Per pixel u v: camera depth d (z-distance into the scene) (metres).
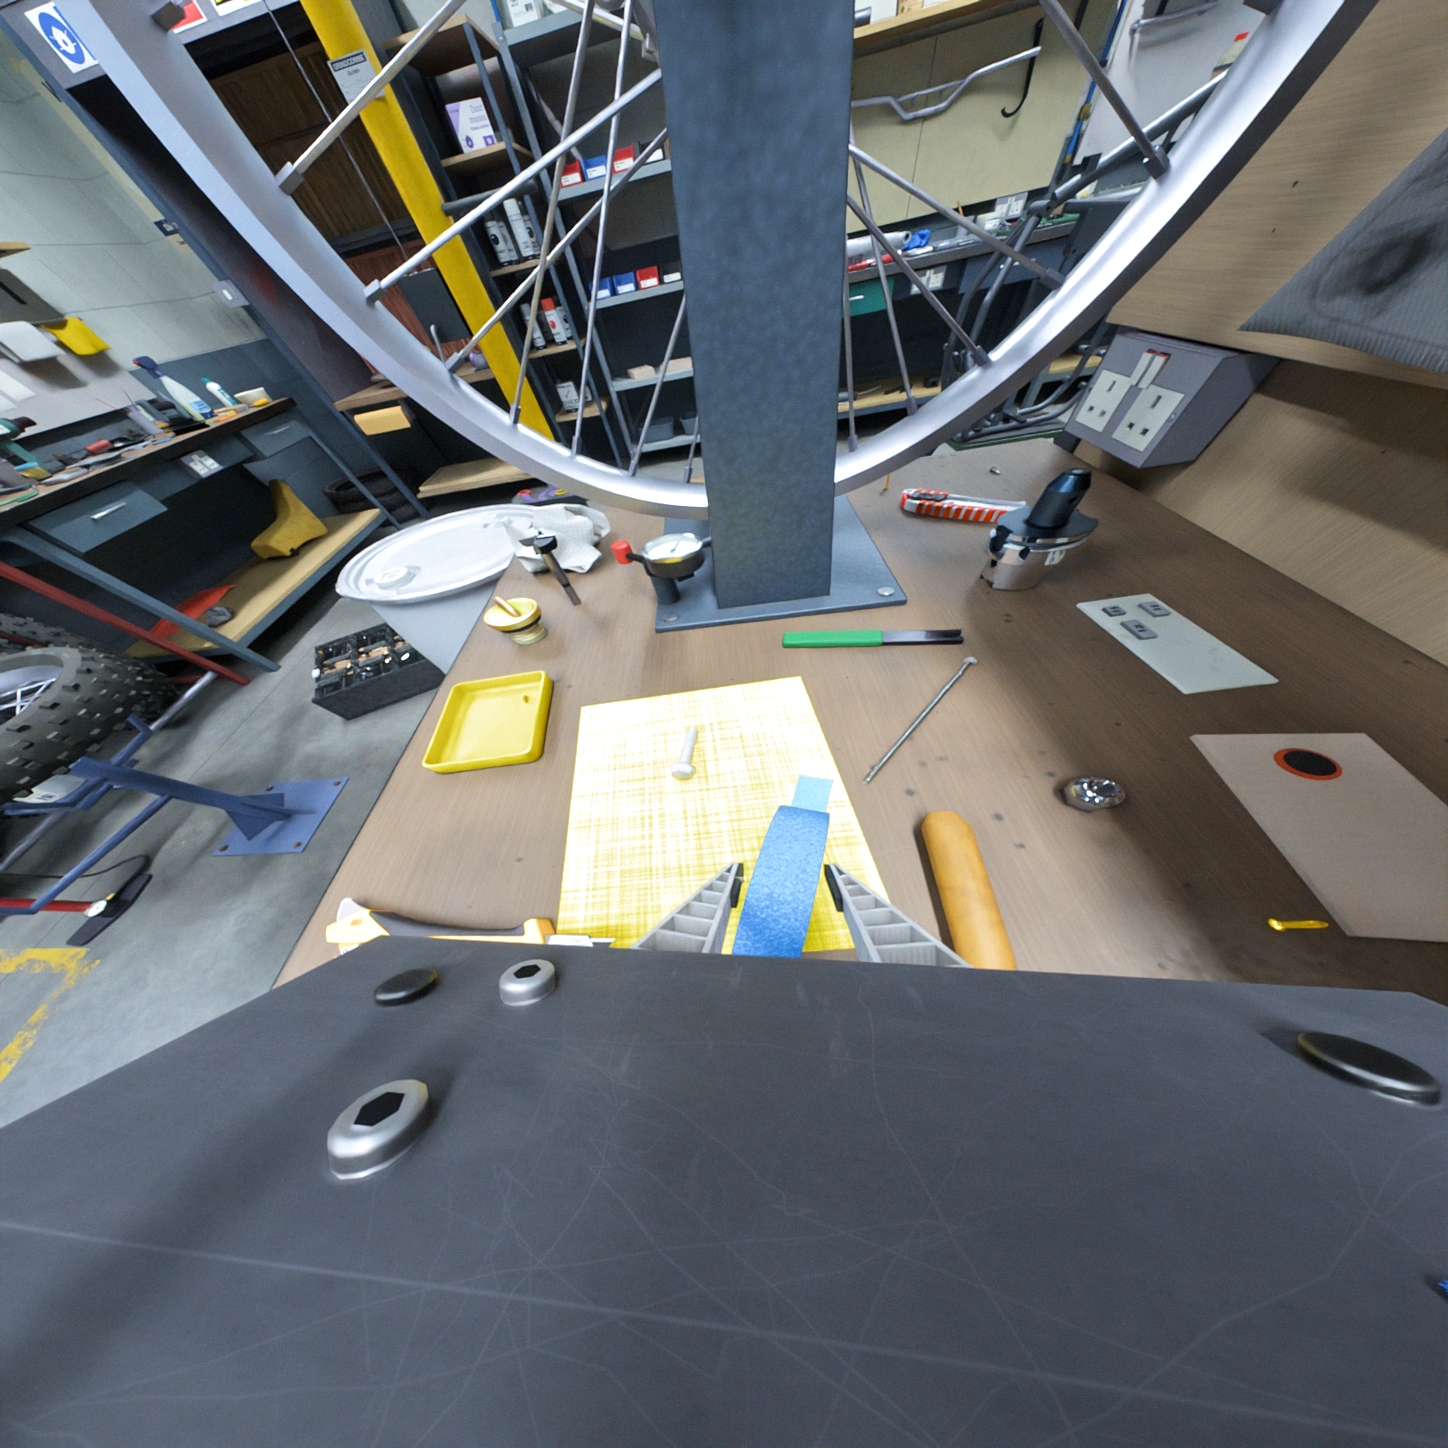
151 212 2.140
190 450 1.807
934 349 2.678
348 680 1.621
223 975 1.066
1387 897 0.174
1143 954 0.178
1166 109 1.887
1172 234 0.231
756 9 0.133
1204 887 0.190
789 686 0.309
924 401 2.519
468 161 1.775
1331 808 0.199
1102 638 0.293
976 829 0.223
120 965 1.131
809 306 0.196
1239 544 0.349
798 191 0.166
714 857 0.234
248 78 1.736
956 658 0.303
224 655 2.200
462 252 1.128
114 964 1.136
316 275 0.244
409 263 0.245
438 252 1.115
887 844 0.225
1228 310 0.304
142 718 1.631
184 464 1.755
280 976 0.232
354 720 1.662
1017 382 0.292
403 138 0.961
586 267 2.323
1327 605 0.281
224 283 1.877
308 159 0.219
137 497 1.593
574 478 0.351
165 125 0.197
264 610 1.993
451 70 1.777
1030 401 2.522
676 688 0.330
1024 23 1.705
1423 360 0.178
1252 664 0.257
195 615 2.054
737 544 0.315
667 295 2.439
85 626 1.864
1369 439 0.272
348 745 1.569
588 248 2.269
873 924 0.108
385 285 0.255
